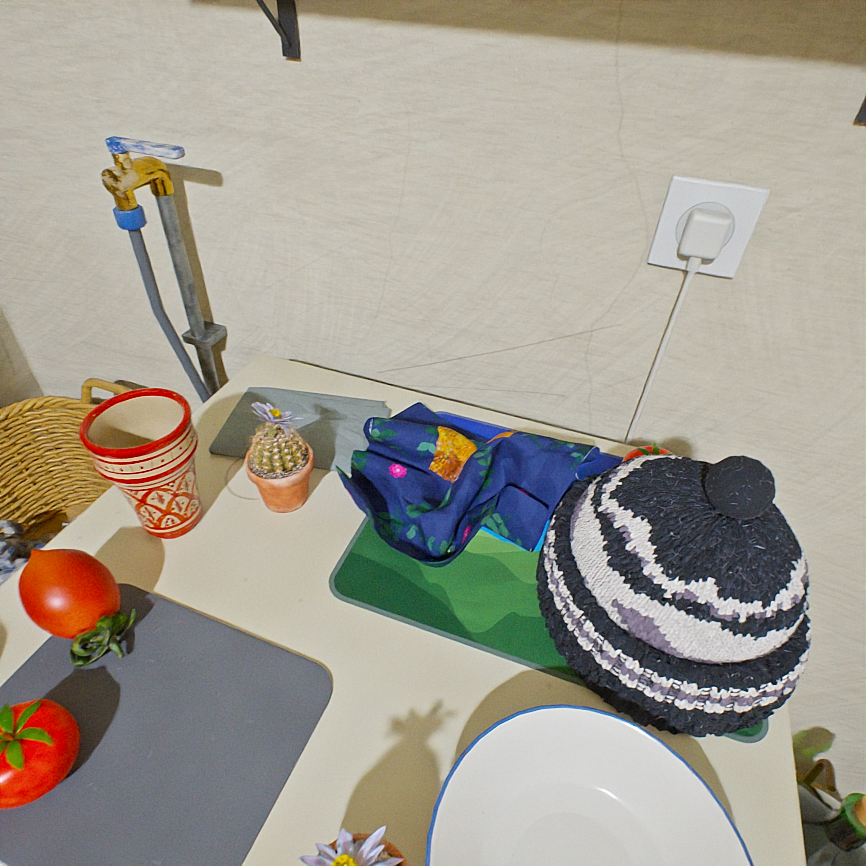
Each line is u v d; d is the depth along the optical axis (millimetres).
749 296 570
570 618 401
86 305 923
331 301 751
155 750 368
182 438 440
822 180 493
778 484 689
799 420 631
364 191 642
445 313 703
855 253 517
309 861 254
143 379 990
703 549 355
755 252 545
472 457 501
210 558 486
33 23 656
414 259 672
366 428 558
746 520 378
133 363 973
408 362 769
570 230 591
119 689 397
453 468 547
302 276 742
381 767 369
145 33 618
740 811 359
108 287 880
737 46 459
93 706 387
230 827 338
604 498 403
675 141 512
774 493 356
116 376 1012
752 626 350
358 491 490
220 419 625
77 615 390
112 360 988
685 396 660
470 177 593
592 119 524
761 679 361
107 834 333
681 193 527
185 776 358
